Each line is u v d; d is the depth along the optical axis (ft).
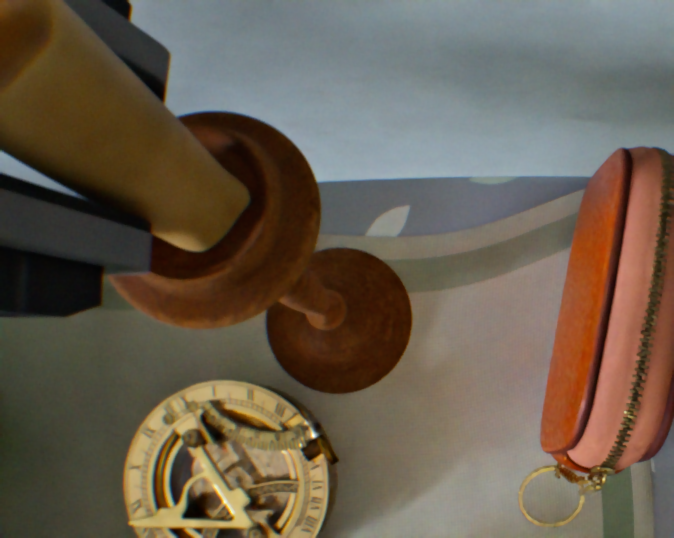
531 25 1.191
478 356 0.770
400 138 1.678
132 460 0.579
